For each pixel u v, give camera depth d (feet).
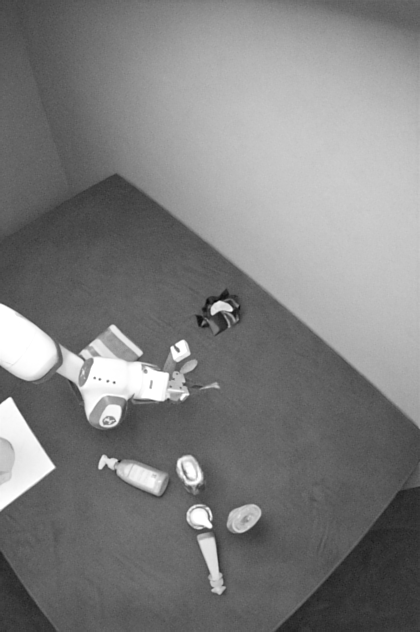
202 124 3.708
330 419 3.718
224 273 4.703
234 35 2.581
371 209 2.733
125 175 6.100
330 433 3.640
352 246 3.155
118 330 4.220
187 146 4.187
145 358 4.098
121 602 2.800
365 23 1.752
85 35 4.168
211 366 4.048
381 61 1.865
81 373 2.590
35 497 3.289
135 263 4.796
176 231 5.089
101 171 6.864
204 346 4.173
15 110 6.812
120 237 5.043
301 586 2.866
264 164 3.398
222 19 2.538
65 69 5.273
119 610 2.759
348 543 3.054
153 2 2.914
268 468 3.473
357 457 3.496
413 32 1.569
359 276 3.307
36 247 4.984
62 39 4.684
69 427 3.681
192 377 3.982
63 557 2.998
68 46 4.697
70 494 3.323
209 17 2.614
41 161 8.247
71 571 2.931
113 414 2.623
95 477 3.421
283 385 3.926
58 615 2.695
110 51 4.021
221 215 4.578
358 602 4.866
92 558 3.009
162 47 3.310
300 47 2.237
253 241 4.381
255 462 3.507
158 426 3.703
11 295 4.555
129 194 5.522
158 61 3.514
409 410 3.785
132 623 2.698
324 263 3.606
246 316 4.374
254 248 4.456
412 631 4.465
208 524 2.648
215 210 4.614
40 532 3.110
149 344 4.187
